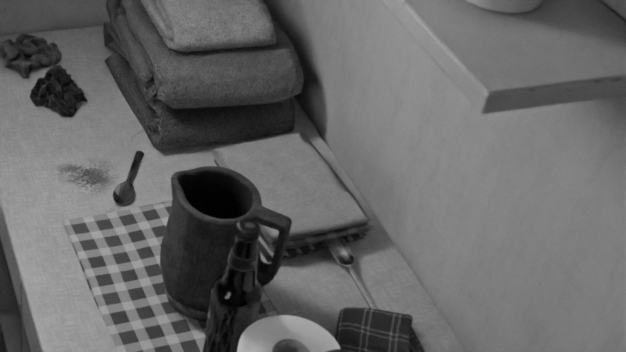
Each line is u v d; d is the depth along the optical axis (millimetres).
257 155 1531
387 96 1430
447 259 1338
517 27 948
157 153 1600
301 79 1571
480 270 1267
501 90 869
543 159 1117
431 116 1326
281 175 1501
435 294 1381
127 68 1721
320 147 1629
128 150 1602
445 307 1360
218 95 1543
